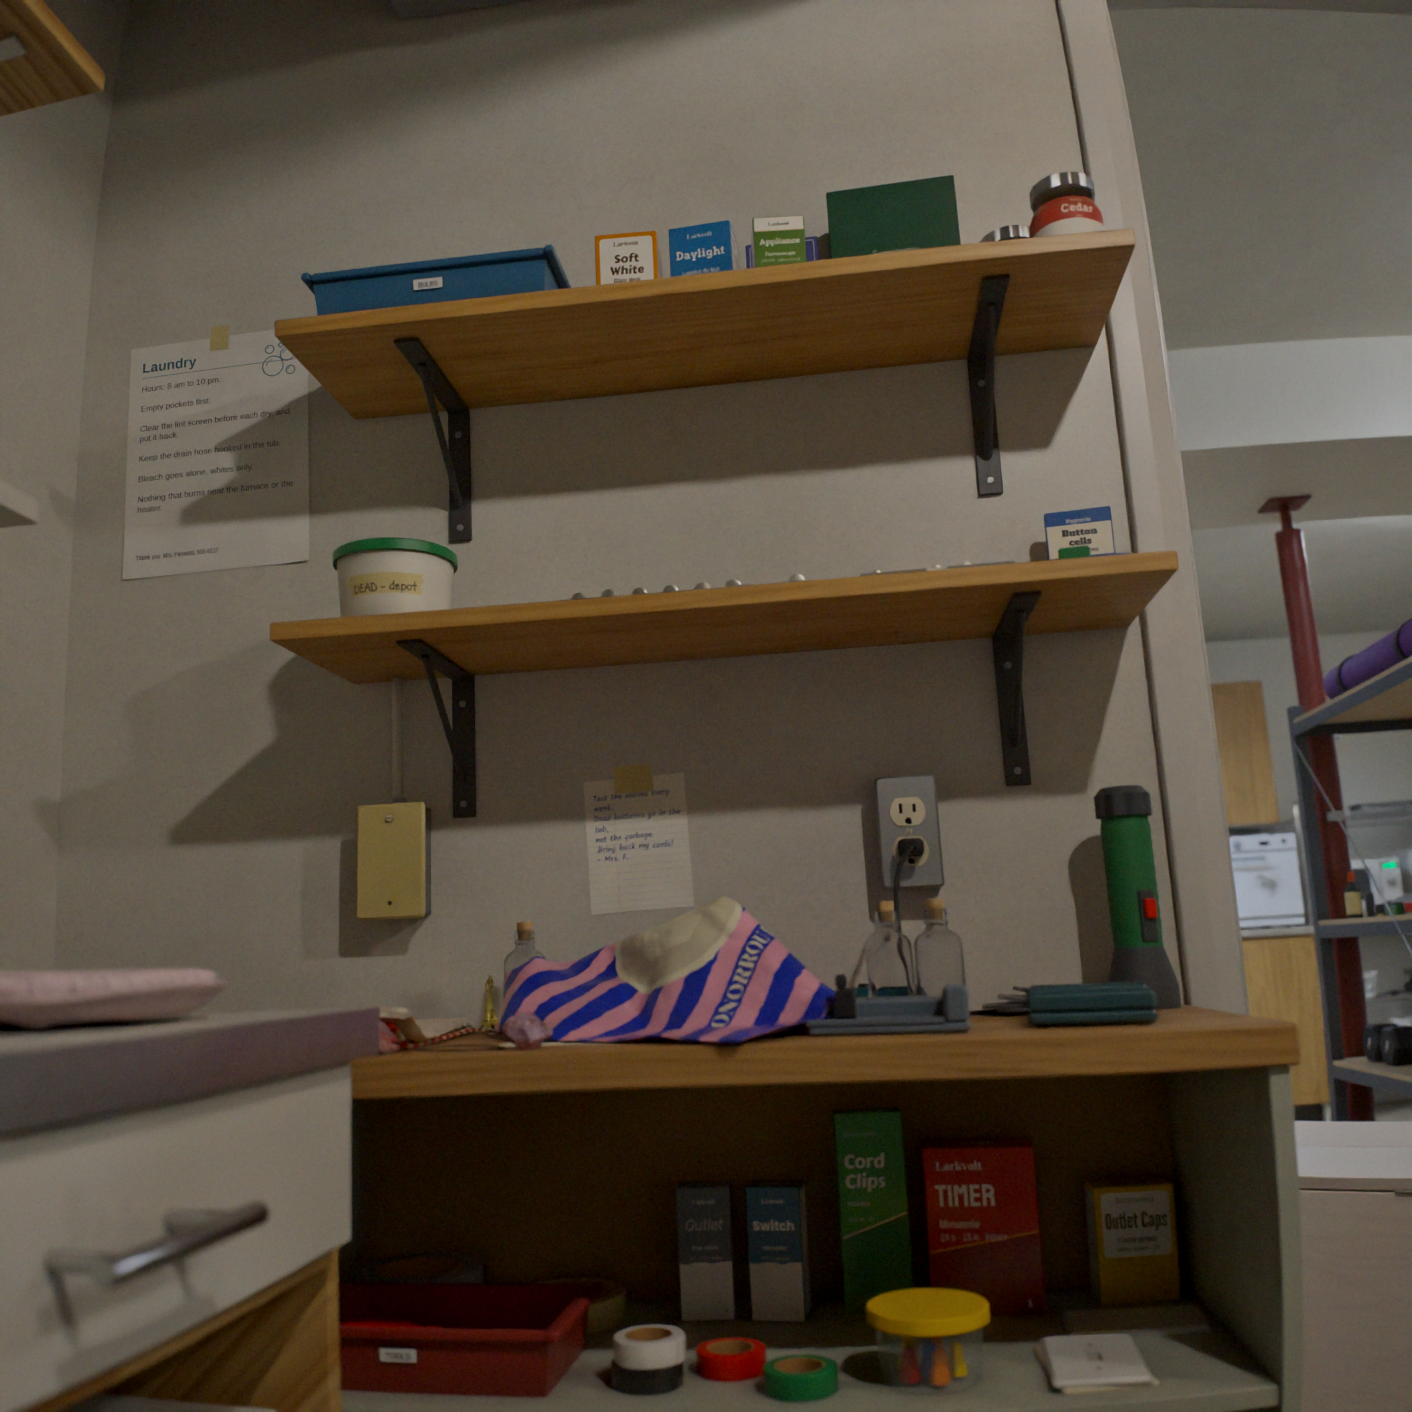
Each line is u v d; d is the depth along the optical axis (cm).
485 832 130.2
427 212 144.3
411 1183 123.3
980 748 125.0
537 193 142.9
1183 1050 86.2
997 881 122.4
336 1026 80.2
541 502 136.0
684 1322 110.5
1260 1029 85.8
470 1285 106.5
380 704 134.3
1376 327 319.8
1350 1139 194.1
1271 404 325.8
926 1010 98.1
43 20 94.1
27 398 135.3
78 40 145.1
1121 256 113.3
